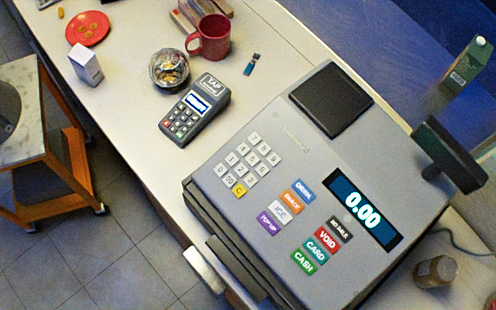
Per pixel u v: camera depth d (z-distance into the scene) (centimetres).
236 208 75.9
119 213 176.9
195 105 94.5
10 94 107.2
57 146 152.2
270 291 75.6
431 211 72.6
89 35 103.8
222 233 78.9
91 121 191.7
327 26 112.0
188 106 94.7
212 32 105.0
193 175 78.2
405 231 71.0
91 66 92.0
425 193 73.8
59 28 104.9
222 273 85.3
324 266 71.9
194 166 93.5
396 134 77.8
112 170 183.8
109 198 178.9
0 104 101.7
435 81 108.8
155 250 172.5
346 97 78.3
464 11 244.6
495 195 80.1
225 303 166.9
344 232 72.1
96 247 170.3
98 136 189.2
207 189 77.3
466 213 92.4
